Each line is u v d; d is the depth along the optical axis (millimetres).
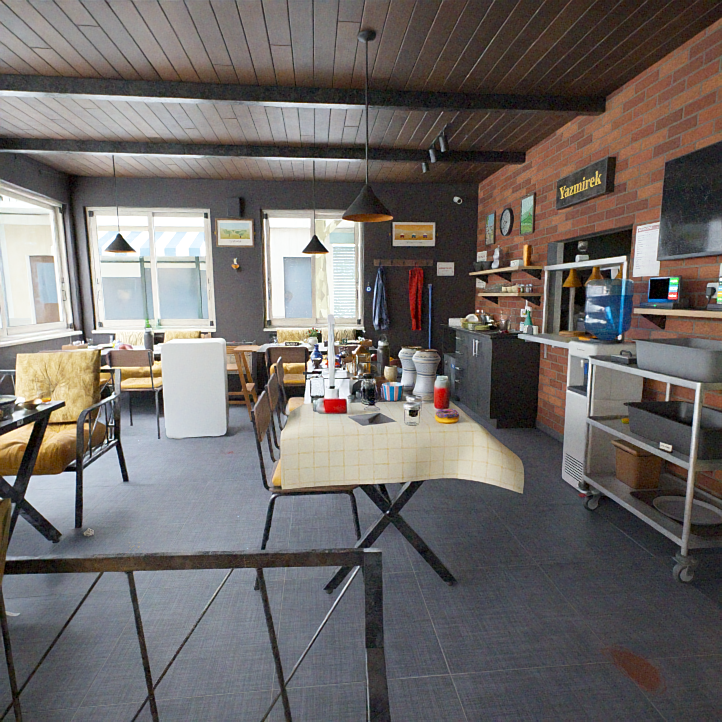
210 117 3747
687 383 2010
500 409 4512
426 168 4721
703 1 2320
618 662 1669
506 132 4131
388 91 3256
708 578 2156
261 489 3147
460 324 5506
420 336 6254
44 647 1757
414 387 2528
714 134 2509
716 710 1482
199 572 2213
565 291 5737
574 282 4055
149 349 4183
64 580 2164
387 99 3263
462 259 6166
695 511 2361
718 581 2134
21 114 3695
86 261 5724
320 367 3597
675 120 2769
